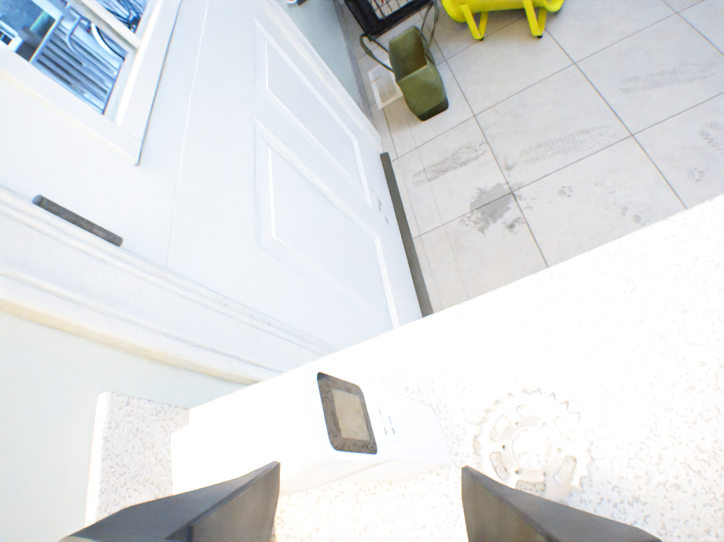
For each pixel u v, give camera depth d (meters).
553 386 0.254
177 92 0.647
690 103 1.160
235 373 0.491
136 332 0.393
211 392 0.471
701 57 1.193
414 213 1.537
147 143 0.541
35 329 0.326
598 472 0.222
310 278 0.800
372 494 0.284
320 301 0.783
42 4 3.733
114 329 0.373
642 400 0.226
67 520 0.285
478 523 0.120
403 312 1.179
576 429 0.234
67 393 0.330
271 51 1.108
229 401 0.389
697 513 0.189
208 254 0.564
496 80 1.599
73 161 0.425
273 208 0.774
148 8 0.728
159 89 0.608
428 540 0.253
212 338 0.485
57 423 0.312
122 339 0.379
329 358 0.350
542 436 0.246
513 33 1.658
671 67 1.236
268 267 0.678
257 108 0.885
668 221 0.256
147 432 0.361
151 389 0.405
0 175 0.344
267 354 0.561
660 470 0.207
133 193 0.487
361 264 1.049
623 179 1.184
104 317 0.369
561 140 1.344
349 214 1.139
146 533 0.073
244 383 0.522
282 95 1.047
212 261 0.565
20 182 0.361
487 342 0.287
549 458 0.239
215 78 0.775
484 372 0.280
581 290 0.269
